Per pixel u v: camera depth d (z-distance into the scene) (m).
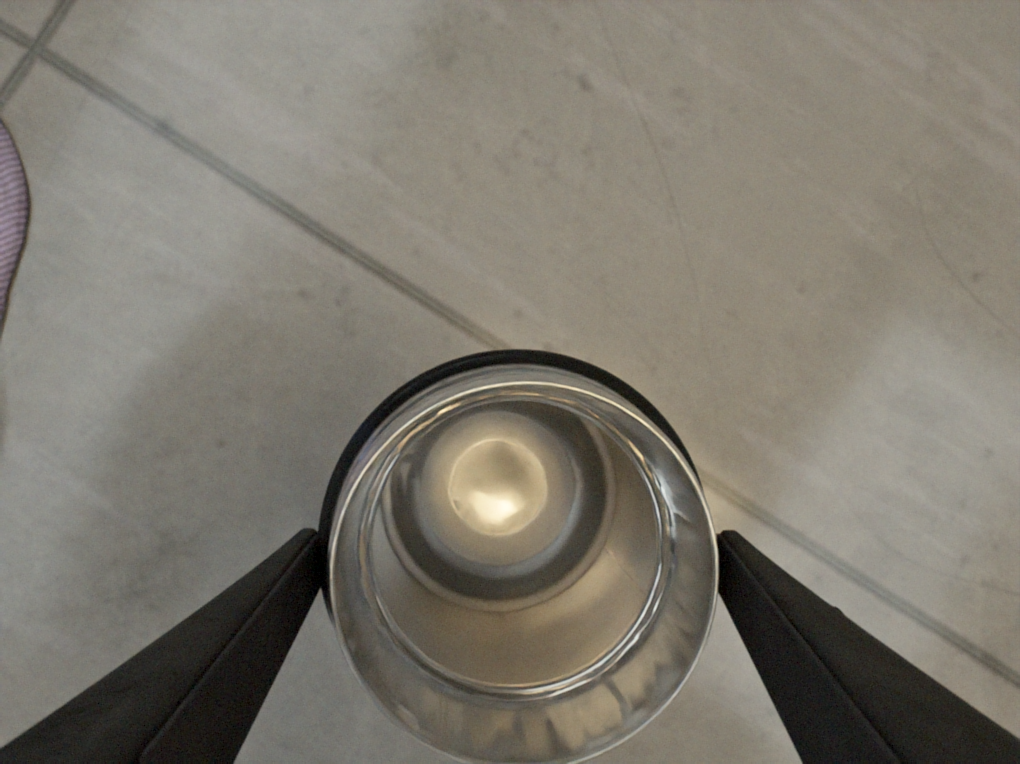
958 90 0.257
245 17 0.240
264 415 0.241
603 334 0.248
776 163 0.252
